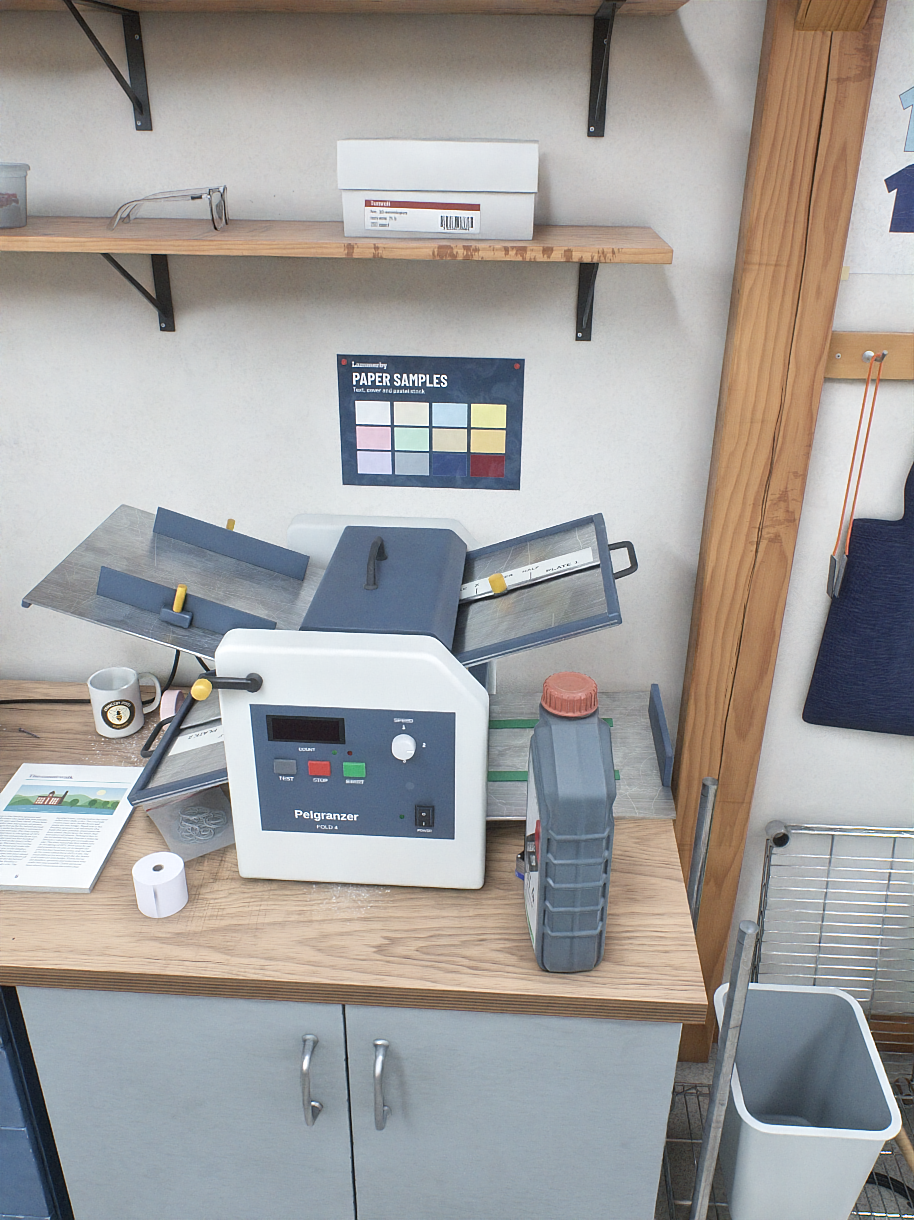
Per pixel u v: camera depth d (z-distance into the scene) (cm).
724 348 155.8
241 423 165.7
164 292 156.7
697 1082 210.4
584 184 146.7
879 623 169.3
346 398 162.7
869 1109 160.8
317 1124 136.9
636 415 161.2
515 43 139.3
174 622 133.1
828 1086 178.3
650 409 160.7
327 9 133.7
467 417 162.9
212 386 163.3
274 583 152.1
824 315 146.1
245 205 150.8
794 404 152.0
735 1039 138.4
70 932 130.7
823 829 194.7
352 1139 139.9
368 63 141.5
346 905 135.7
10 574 180.7
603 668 181.9
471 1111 133.9
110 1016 130.0
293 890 138.2
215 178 149.4
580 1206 141.2
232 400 164.1
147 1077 134.8
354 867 136.0
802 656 178.5
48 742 169.8
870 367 149.4
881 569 165.8
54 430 168.2
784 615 175.2
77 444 169.1
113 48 142.6
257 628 134.2
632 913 135.0
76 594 132.0
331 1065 131.6
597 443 163.6
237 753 128.9
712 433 161.8
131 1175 144.2
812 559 170.3
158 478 170.9
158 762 148.3
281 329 158.6
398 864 135.4
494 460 165.8
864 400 151.6
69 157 149.3
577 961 123.7
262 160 147.9
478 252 126.0
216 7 132.9
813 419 152.8
